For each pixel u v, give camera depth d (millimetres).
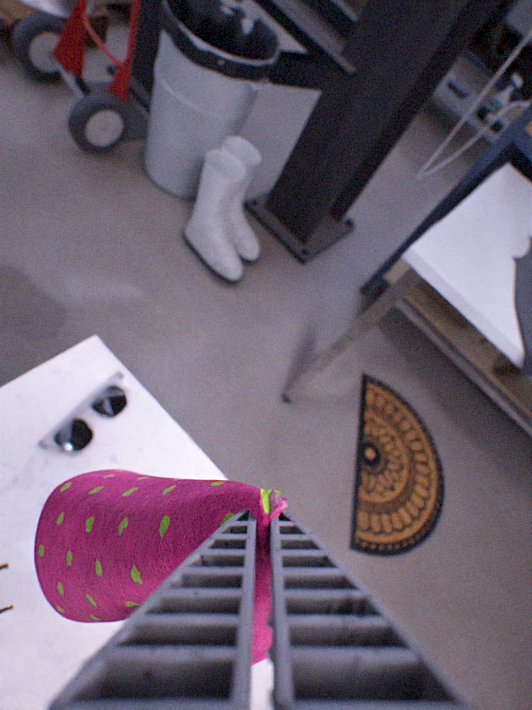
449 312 1990
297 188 1923
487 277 1045
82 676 73
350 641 87
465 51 3450
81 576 249
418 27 1369
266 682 555
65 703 68
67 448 590
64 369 649
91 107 1677
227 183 1514
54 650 493
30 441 585
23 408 602
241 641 81
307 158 1821
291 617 89
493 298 1010
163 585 100
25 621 496
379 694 78
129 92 2154
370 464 1628
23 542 529
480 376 1830
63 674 486
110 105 1717
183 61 1497
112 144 1871
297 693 78
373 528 1505
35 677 477
